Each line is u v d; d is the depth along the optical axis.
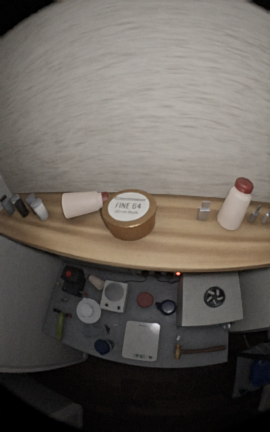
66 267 0.692
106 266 0.780
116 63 0.164
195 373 0.740
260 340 0.851
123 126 0.264
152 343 0.503
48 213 0.334
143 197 0.299
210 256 0.251
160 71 0.177
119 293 0.671
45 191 0.412
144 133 0.274
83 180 0.372
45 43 0.084
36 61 0.115
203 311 0.468
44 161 0.328
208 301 0.492
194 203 0.354
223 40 0.101
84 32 0.094
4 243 0.394
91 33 0.100
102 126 0.265
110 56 0.151
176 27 0.098
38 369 0.262
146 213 0.267
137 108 0.236
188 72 0.172
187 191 0.369
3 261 0.372
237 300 0.478
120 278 0.784
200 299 0.507
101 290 0.724
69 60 0.142
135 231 0.258
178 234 0.290
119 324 0.587
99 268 0.825
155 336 0.532
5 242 0.401
